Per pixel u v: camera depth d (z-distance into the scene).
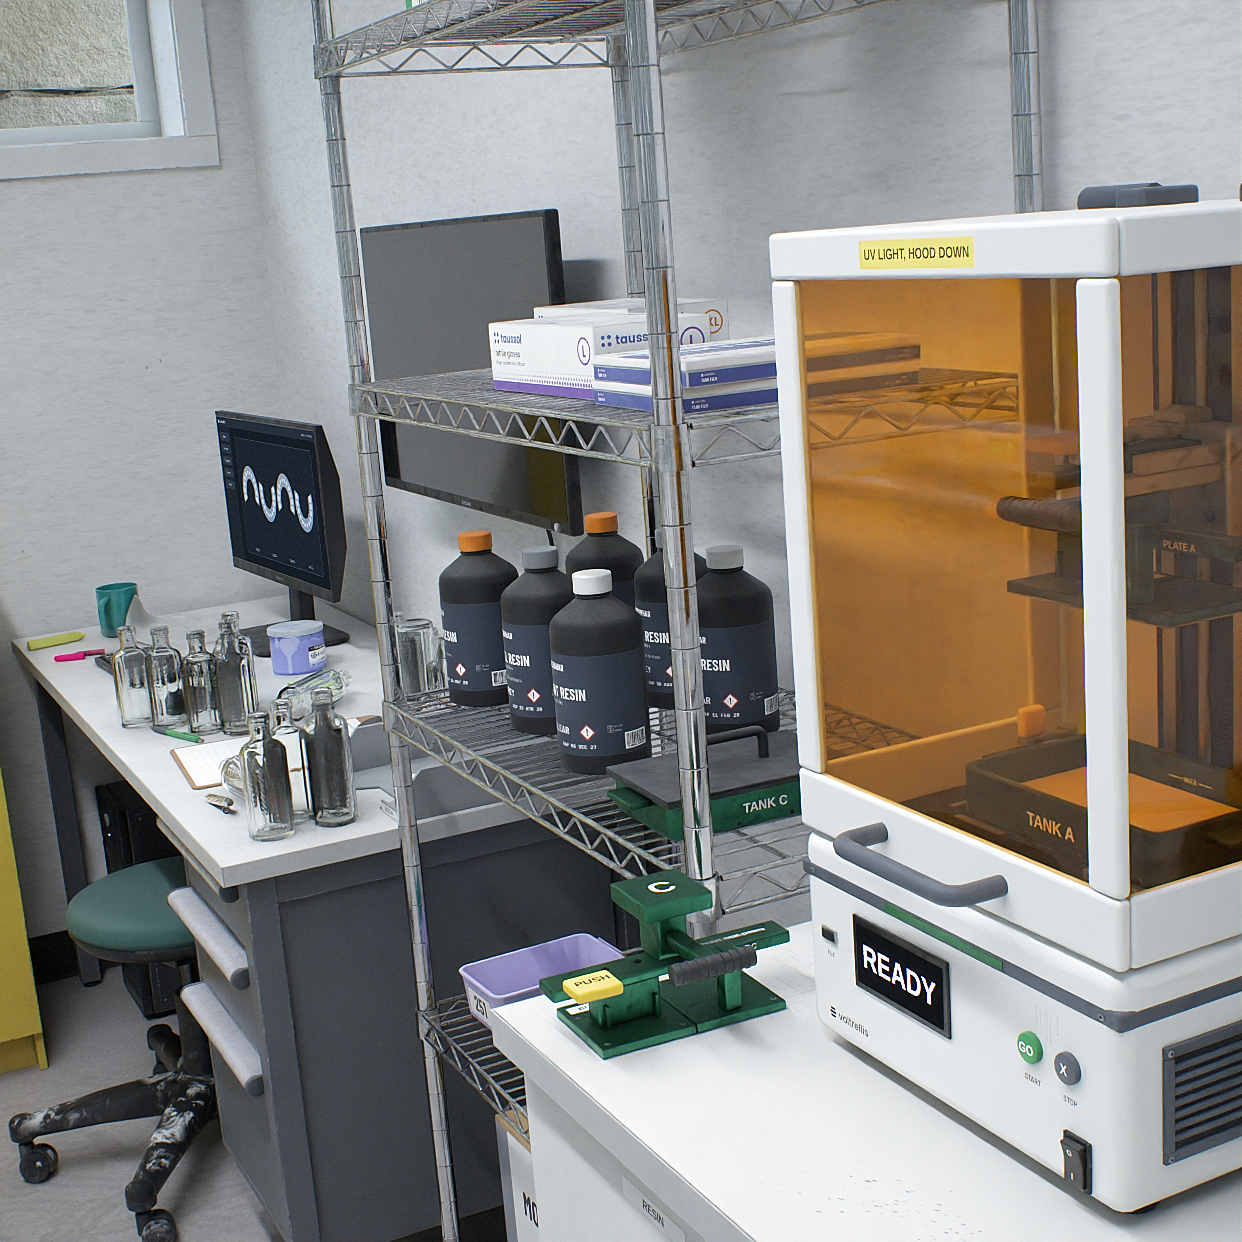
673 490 1.439
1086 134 1.530
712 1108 1.204
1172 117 1.439
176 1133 2.818
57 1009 3.636
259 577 3.851
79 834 3.674
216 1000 2.553
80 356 3.613
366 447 2.102
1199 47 1.401
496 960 2.250
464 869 2.365
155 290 3.659
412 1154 2.397
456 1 1.654
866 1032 1.222
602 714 1.799
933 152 1.720
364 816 2.326
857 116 1.819
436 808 2.303
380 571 2.133
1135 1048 0.989
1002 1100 1.091
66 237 3.564
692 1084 1.240
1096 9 1.494
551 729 1.970
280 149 3.539
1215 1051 1.014
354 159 3.168
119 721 2.902
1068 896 1.003
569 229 2.450
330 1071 2.324
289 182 3.521
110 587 3.599
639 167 1.390
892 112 1.767
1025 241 0.946
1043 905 1.025
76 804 3.751
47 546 3.642
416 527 3.188
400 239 2.780
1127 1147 1.001
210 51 3.632
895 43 1.744
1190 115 1.421
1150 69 1.451
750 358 1.505
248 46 3.620
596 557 2.140
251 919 2.222
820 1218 1.061
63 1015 3.605
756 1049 1.284
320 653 3.140
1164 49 1.434
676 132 2.149
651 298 1.410
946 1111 1.174
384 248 2.850
